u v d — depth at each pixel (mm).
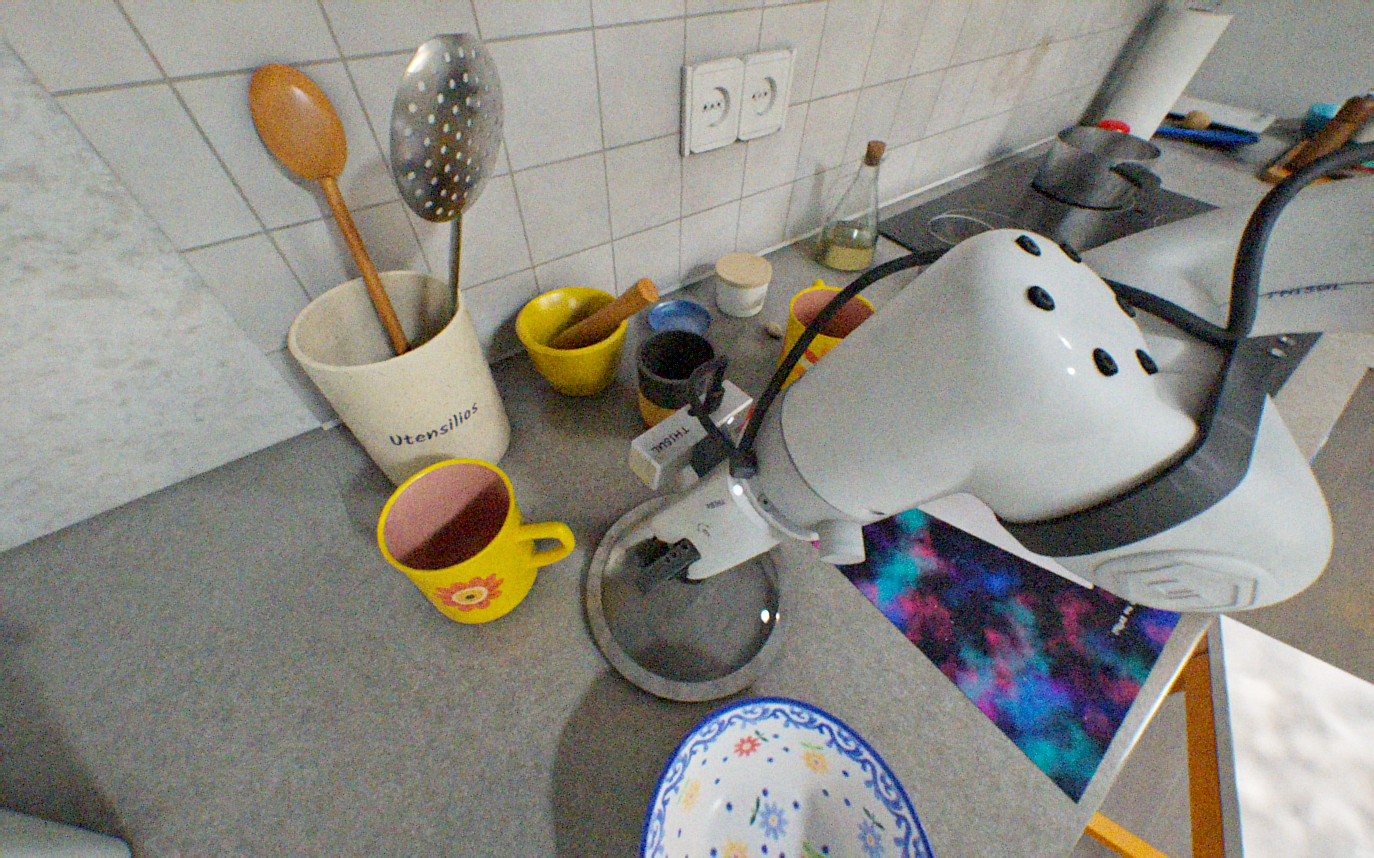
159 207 331
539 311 526
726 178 611
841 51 594
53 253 322
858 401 172
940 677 352
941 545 421
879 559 412
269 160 350
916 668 356
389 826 293
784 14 519
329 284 421
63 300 338
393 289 418
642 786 308
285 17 312
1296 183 147
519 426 505
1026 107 947
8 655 352
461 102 267
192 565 400
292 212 376
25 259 316
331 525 426
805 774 298
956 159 912
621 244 578
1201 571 144
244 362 428
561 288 535
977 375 136
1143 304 167
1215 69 1245
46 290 330
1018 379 130
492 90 291
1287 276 180
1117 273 189
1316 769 404
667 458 279
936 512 442
